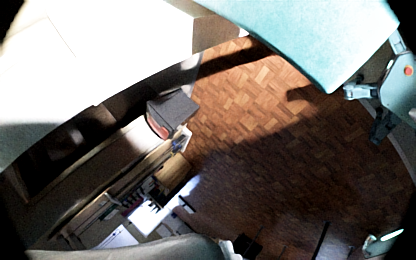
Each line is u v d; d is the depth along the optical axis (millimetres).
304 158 1298
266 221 2444
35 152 3452
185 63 1589
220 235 5459
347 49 232
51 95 260
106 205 1858
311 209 1577
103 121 5176
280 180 1663
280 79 1069
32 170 2665
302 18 255
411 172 642
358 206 1116
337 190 1213
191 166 3019
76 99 324
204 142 2243
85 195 1348
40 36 268
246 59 1150
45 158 4017
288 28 285
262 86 1196
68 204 1247
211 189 3131
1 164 211
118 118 4972
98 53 294
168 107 1701
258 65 1117
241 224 3283
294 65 327
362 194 1039
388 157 764
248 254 3208
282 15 276
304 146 1235
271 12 286
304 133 1173
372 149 838
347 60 243
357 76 683
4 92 182
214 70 1408
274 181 1740
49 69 235
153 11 408
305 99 1025
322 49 265
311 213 1612
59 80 257
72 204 1262
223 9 346
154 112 1605
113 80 383
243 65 1196
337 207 1303
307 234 1895
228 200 2915
